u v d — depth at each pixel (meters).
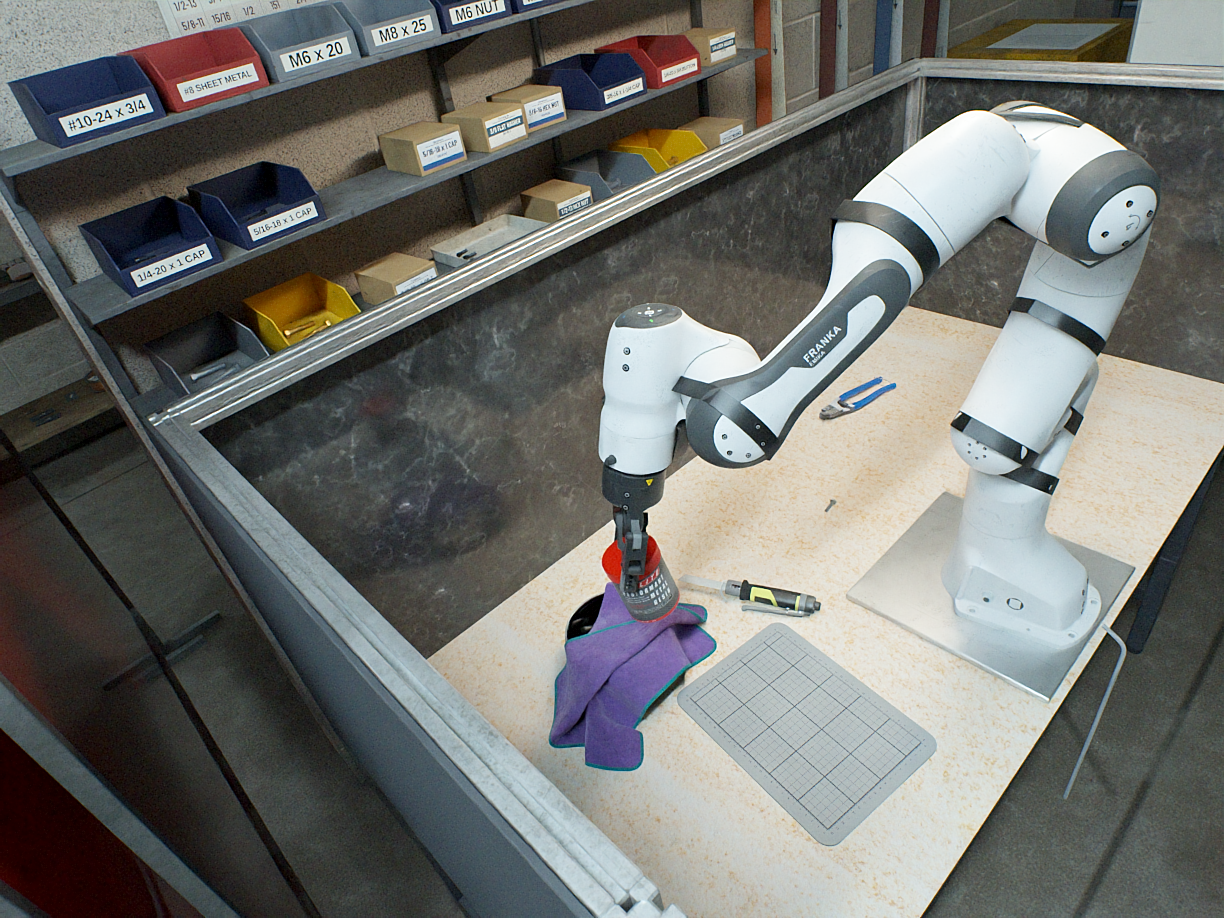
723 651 1.175
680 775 1.022
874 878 0.879
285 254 1.373
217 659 2.409
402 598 1.173
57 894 0.668
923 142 0.722
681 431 0.854
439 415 1.099
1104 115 1.411
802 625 1.190
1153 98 1.341
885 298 0.707
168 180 1.204
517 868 0.416
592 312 1.233
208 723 2.207
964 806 0.927
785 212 1.490
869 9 2.307
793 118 1.368
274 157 1.302
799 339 0.716
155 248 1.190
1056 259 0.818
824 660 1.128
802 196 1.510
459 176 1.539
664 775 1.026
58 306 1.193
